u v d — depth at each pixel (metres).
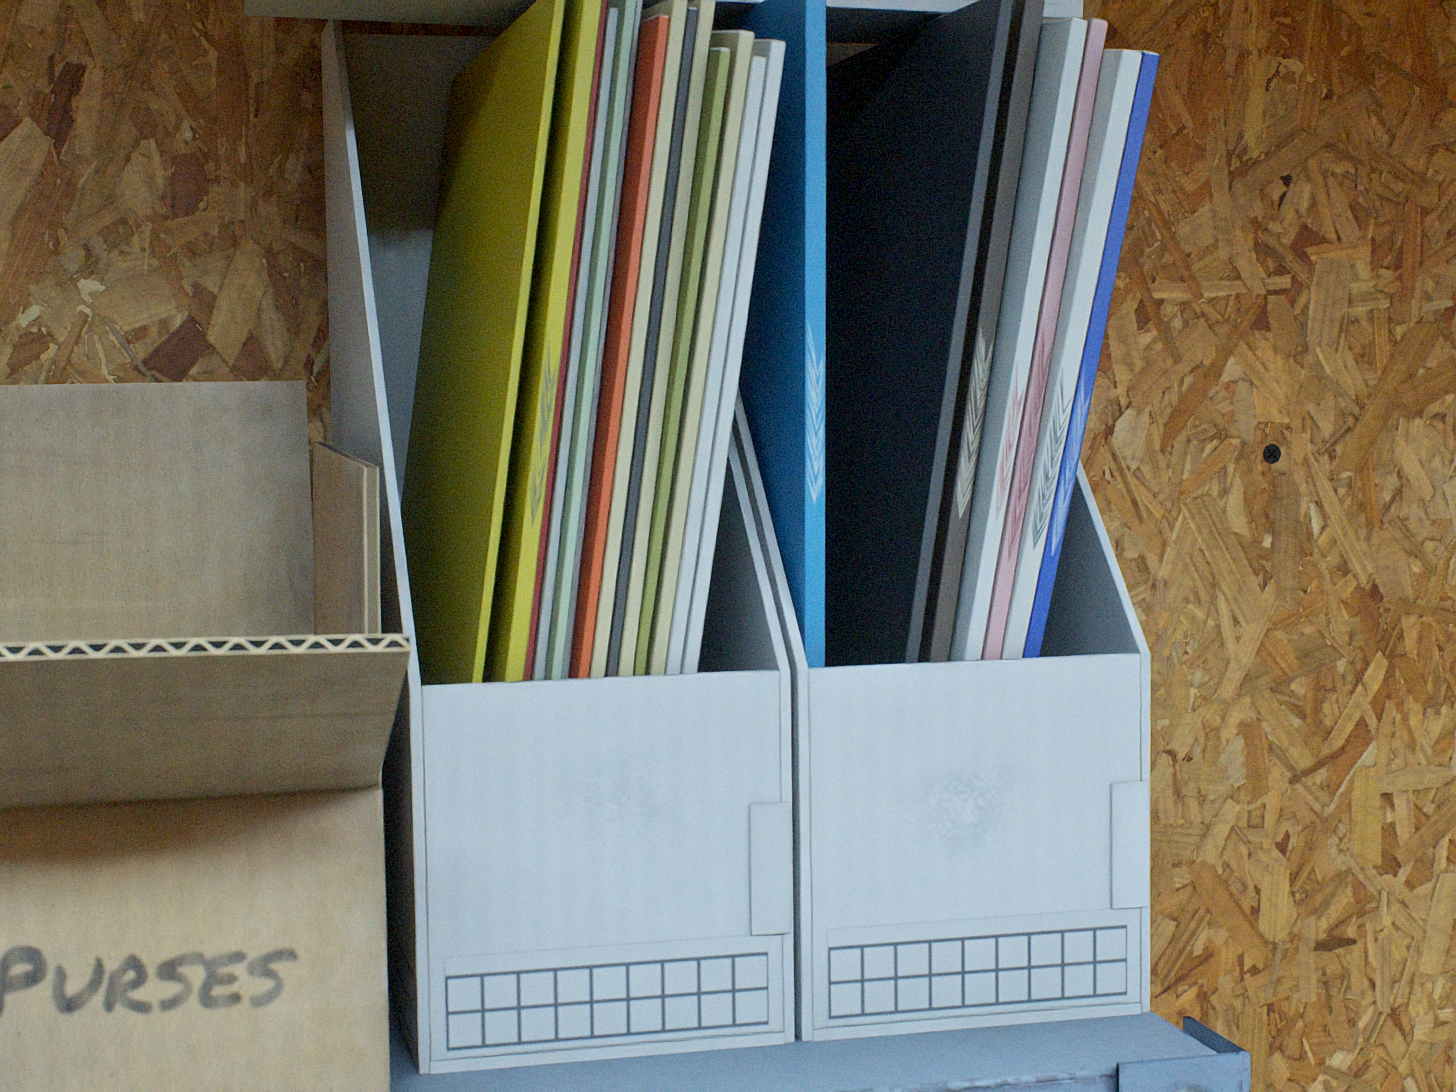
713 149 0.588
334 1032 0.559
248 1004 0.554
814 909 0.623
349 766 0.539
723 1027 0.619
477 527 0.634
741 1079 0.594
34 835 0.540
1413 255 0.934
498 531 0.612
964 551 0.639
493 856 0.602
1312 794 0.942
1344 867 0.948
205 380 0.827
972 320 0.639
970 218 0.627
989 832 0.634
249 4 0.703
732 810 0.616
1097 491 0.910
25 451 0.739
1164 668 0.922
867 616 0.668
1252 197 0.916
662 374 0.603
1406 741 0.950
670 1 0.593
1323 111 0.920
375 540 0.558
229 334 0.827
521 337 0.609
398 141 0.816
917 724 0.626
